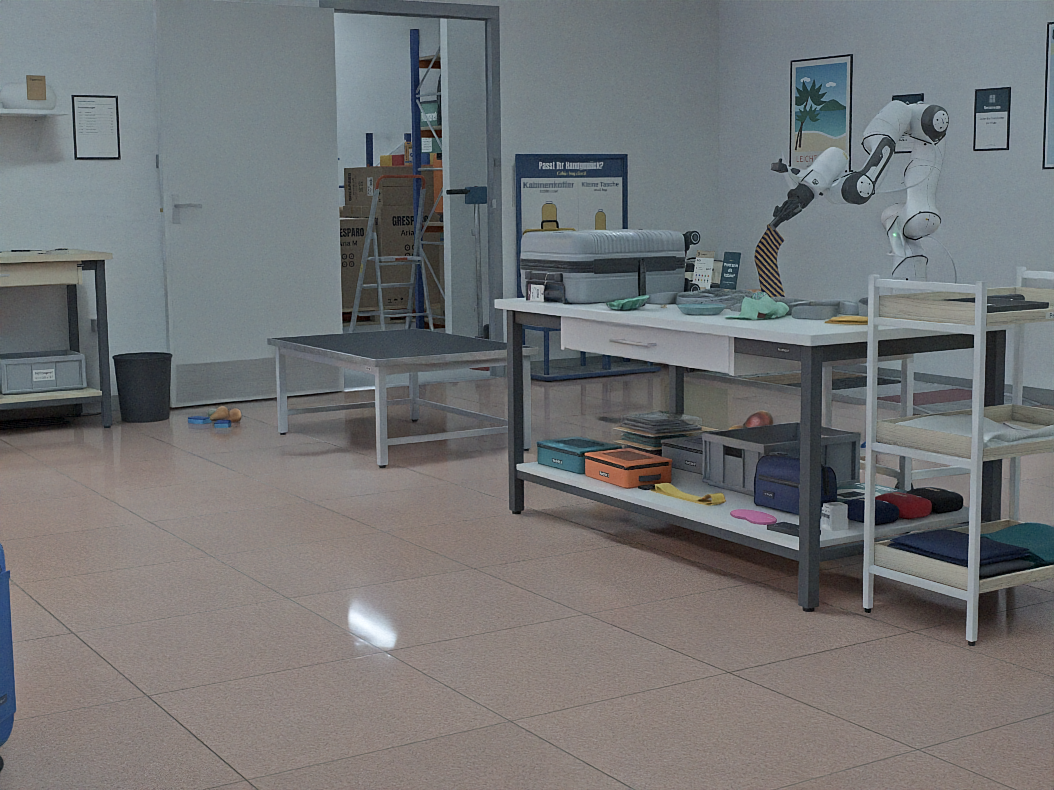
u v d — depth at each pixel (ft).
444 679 11.832
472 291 37.216
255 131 26.821
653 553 15.782
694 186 32.413
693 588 14.406
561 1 30.212
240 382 27.129
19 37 24.899
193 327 26.512
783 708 11.100
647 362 32.204
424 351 21.330
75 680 11.903
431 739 10.554
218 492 19.179
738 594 14.179
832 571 14.978
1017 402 14.252
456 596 14.214
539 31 30.020
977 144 26.690
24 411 25.535
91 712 11.172
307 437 23.308
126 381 24.846
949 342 14.160
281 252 27.346
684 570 15.077
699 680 11.744
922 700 11.239
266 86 26.857
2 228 25.076
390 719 10.959
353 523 17.335
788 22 30.512
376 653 12.508
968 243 27.054
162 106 25.790
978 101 26.596
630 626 13.193
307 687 11.678
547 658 12.328
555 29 30.207
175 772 10.008
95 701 11.411
